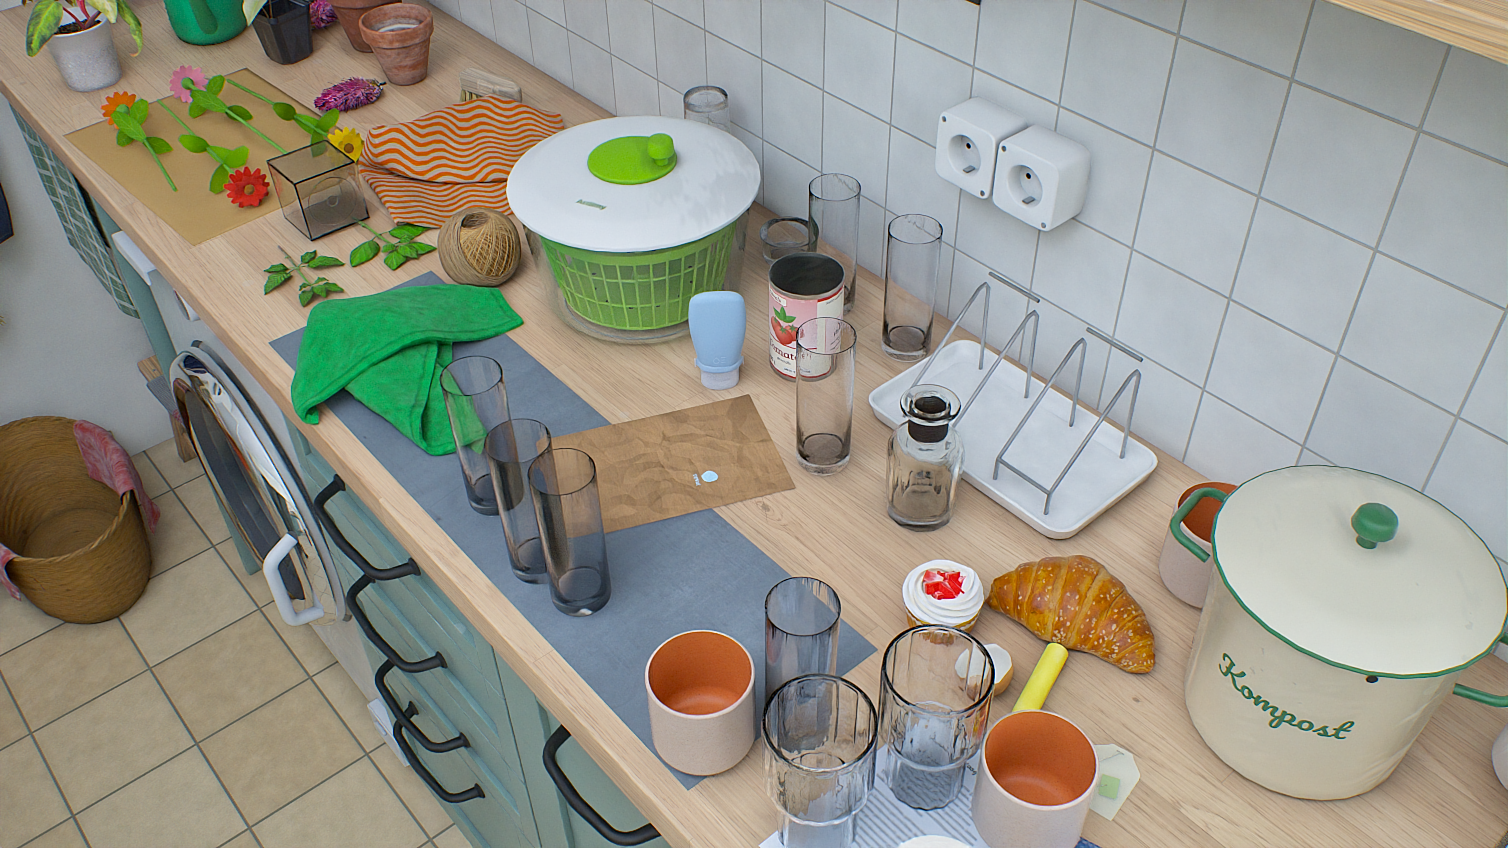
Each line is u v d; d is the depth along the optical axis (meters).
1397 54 0.867
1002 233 1.243
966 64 1.179
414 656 1.480
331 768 2.013
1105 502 1.131
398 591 1.386
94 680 2.146
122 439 2.529
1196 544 0.923
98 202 1.637
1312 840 0.905
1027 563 1.059
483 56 1.849
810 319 1.235
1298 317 1.024
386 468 1.204
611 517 1.151
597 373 1.306
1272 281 1.028
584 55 1.701
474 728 1.404
